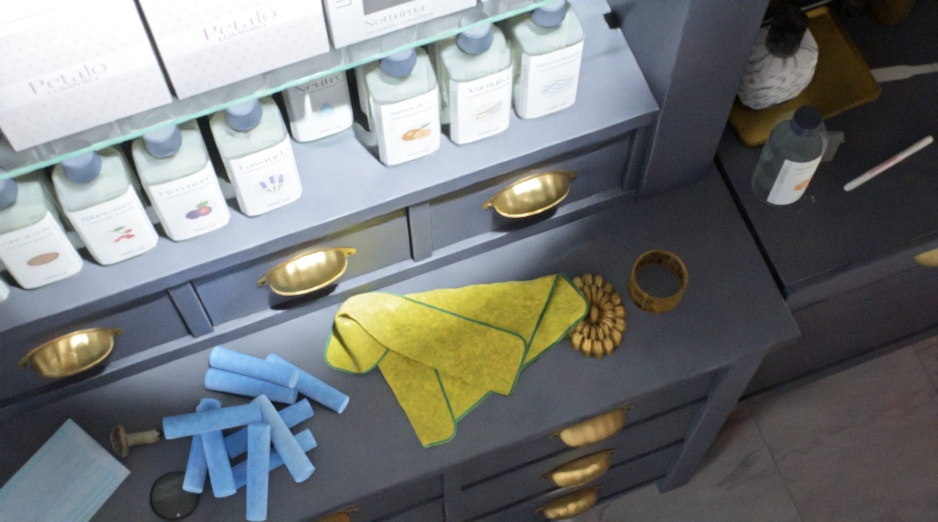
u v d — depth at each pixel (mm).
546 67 1359
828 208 1675
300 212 1416
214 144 1447
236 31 1118
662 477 2224
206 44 1119
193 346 1573
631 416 1781
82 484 1526
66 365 1454
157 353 1560
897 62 1760
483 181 1490
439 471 1545
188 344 1565
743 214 1688
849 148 1709
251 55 1157
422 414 1558
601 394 1578
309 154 1443
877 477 2331
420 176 1433
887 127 1721
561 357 1596
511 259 1646
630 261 1646
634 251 1651
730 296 1628
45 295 1377
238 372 1557
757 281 1636
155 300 1451
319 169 1436
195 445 1525
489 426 1562
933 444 2355
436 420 1559
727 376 1728
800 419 2372
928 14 1789
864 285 1846
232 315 1561
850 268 1643
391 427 1561
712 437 2043
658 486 2308
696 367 1592
